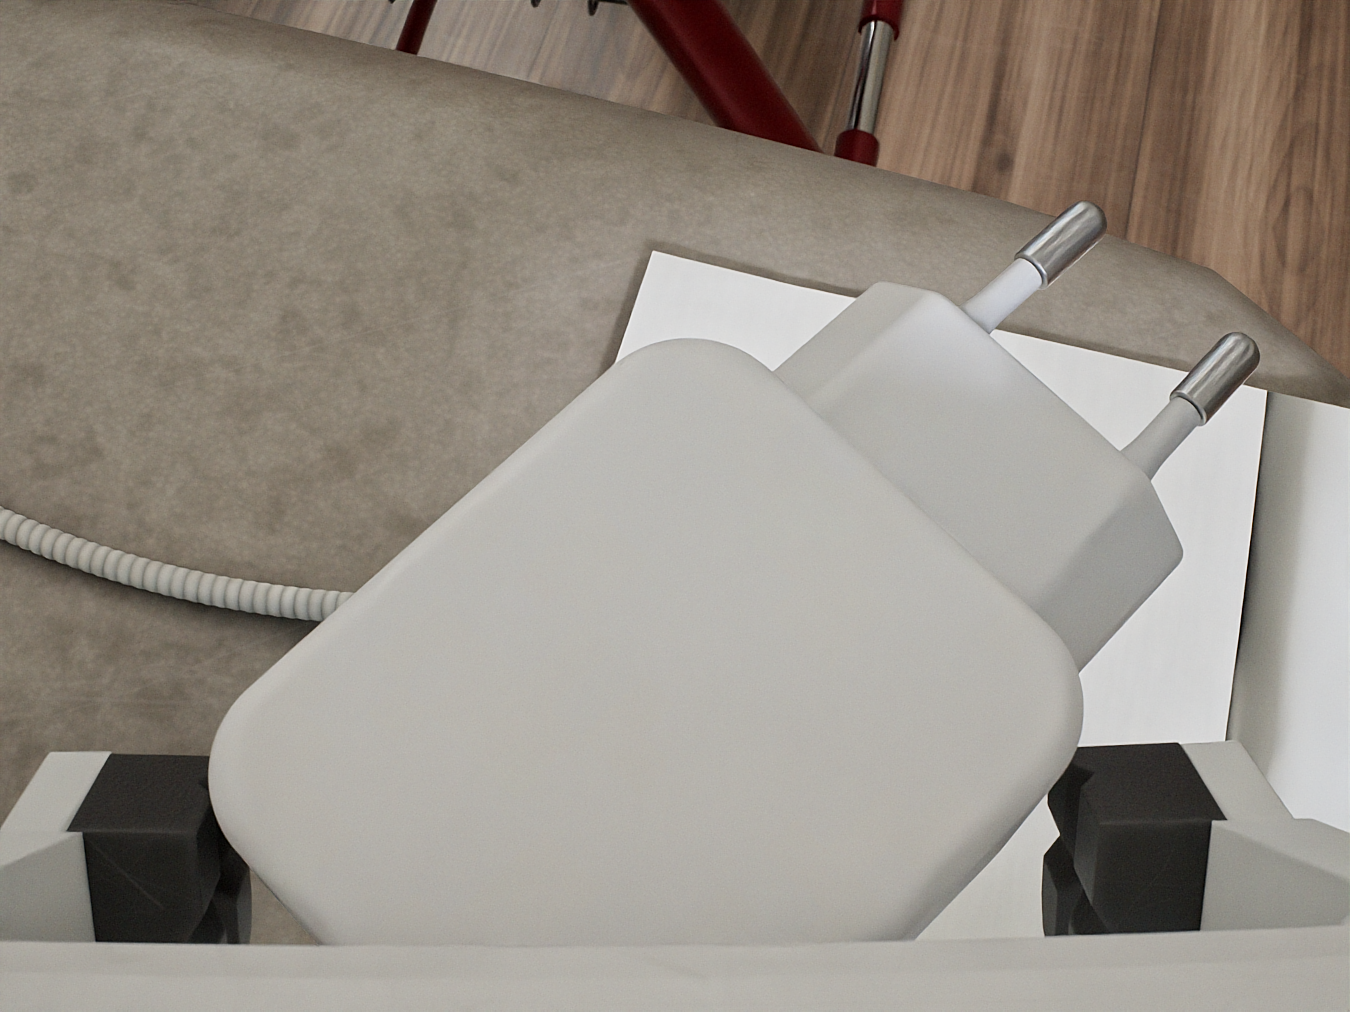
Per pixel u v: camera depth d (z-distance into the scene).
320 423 0.348
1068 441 0.163
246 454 0.344
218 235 0.369
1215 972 0.104
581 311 0.361
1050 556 0.159
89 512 0.338
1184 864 0.144
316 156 0.379
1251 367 0.172
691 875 0.141
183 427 0.347
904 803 0.143
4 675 0.322
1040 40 1.230
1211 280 0.380
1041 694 0.146
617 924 0.140
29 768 0.314
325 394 0.351
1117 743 0.317
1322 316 1.130
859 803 0.143
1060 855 0.160
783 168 0.385
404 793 0.143
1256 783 0.149
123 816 0.144
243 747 0.144
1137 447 0.169
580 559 0.149
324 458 0.344
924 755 0.144
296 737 0.144
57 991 0.102
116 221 0.370
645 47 1.221
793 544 0.150
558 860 0.141
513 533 0.150
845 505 0.151
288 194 0.374
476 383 0.353
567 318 0.360
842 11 1.239
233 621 0.328
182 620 0.328
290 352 0.355
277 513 0.338
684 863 0.141
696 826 0.142
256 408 0.349
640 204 0.375
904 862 0.142
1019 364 0.166
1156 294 0.369
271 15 1.233
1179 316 0.365
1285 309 1.132
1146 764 0.153
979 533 0.160
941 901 0.145
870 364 0.165
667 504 0.151
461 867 0.141
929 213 0.379
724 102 0.760
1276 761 0.316
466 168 0.378
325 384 0.352
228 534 0.336
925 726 0.145
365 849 0.141
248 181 0.376
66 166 0.377
